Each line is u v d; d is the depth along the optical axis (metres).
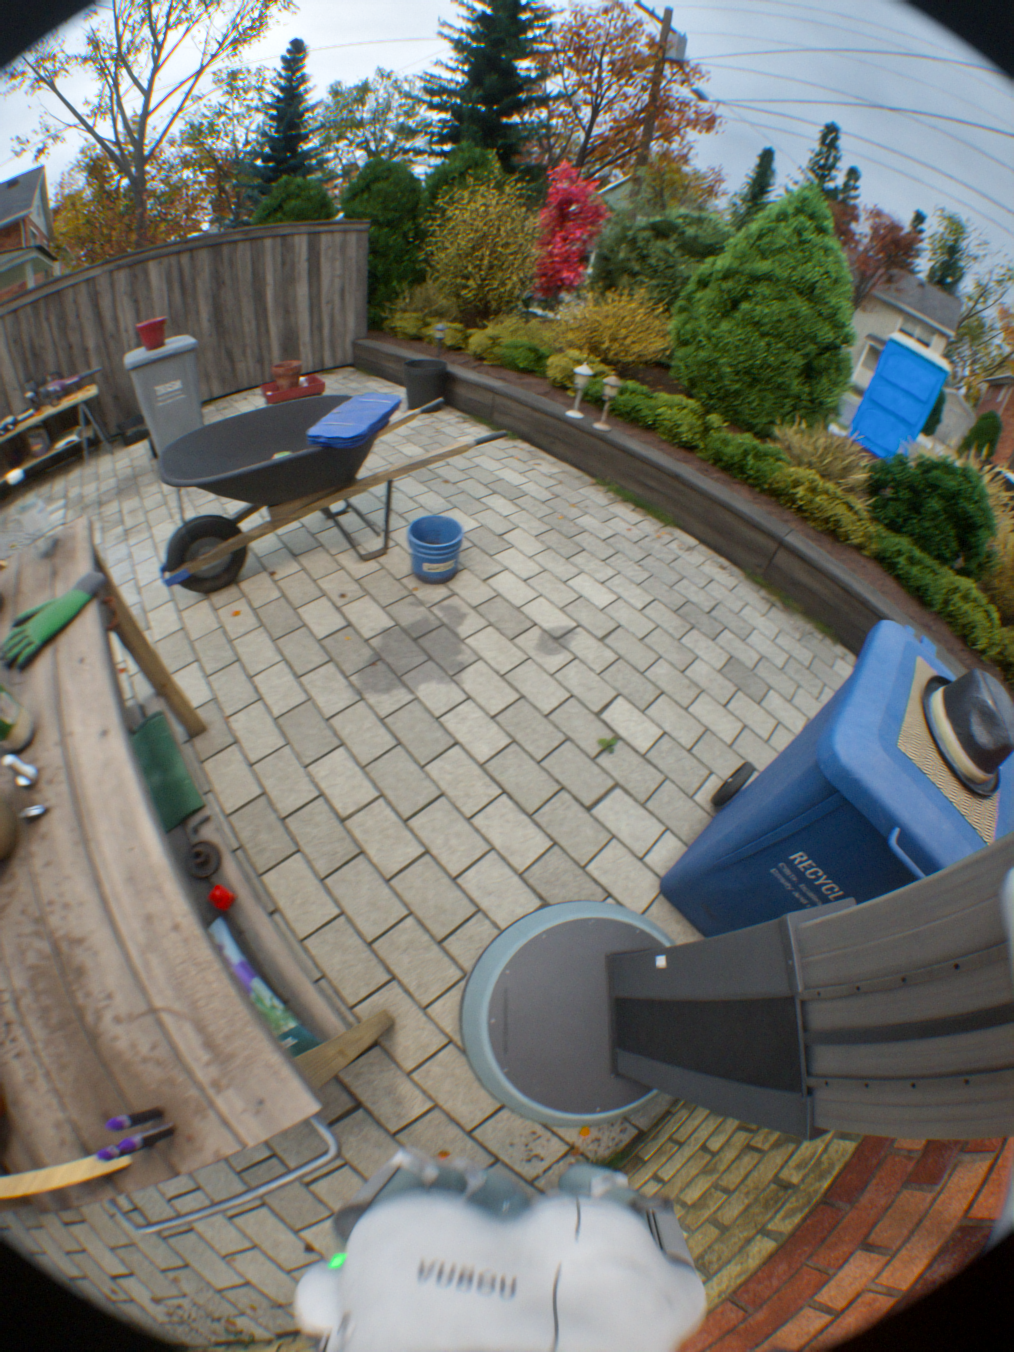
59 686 0.479
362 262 3.561
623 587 2.201
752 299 2.782
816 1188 0.245
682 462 2.780
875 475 2.459
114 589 0.888
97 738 0.445
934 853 0.442
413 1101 0.786
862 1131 0.166
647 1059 0.600
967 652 1.916
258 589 1.912
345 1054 0.454
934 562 2.232
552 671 1.793
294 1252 0.357
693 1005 0.528
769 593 2.367
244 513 1.833
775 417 3.267
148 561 1.969
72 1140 0.120
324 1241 0.414
